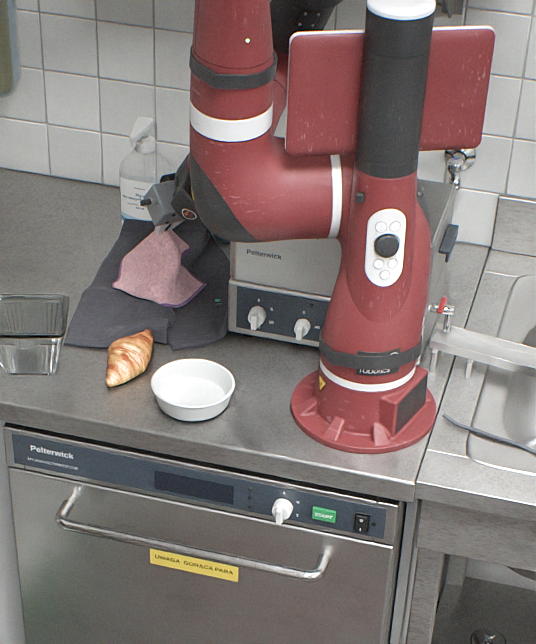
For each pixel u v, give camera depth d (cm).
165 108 255.8
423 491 208.9
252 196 197.6
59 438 222.7
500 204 248.3
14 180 270.1
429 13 178.8
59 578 241.9
